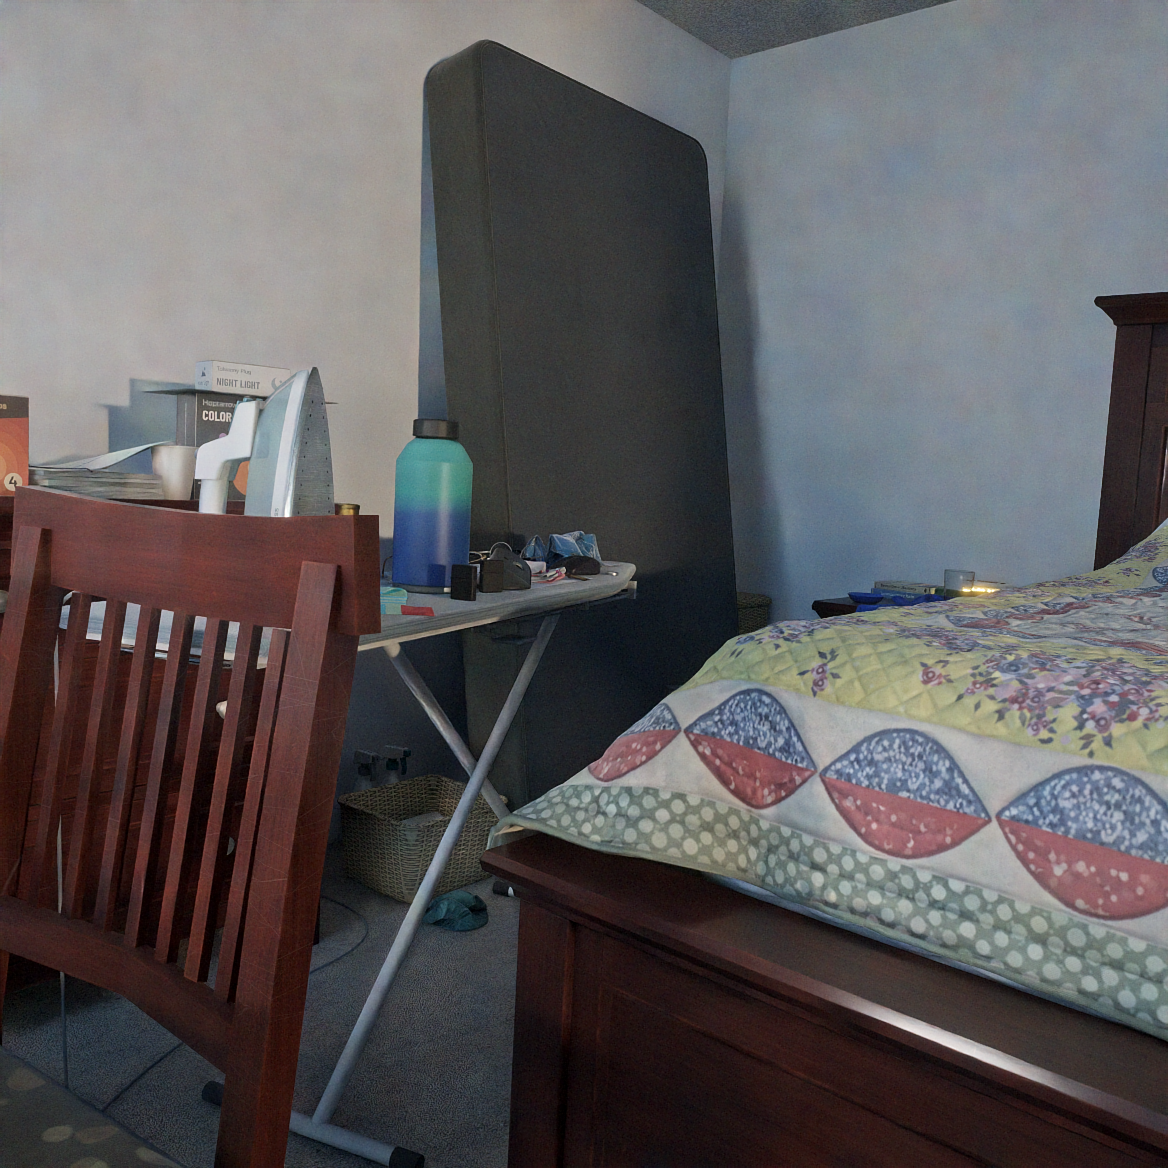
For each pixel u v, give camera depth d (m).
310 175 2.414
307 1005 1.836
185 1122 1.489
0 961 0.938
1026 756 0.897
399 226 2.619
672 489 2.985
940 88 3.125
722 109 3.593
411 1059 1.684
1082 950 0.852
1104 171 2.834
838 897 0.997
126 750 0.880
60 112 1.991
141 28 2.089
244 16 2.252
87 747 0.905
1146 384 2.634
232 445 1.175
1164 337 2.611
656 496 2.926
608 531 2.759
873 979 0.894
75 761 1.689
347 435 2.566
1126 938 0.828
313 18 2.378
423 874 2.293
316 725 0.725
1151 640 1.175
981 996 0.872
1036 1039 0.806
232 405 1.835
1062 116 2.900
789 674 1.068
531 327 2.579
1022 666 0.972
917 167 3.181
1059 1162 0.798
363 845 2.360
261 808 0.777
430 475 1.523
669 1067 1.057
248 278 2.324
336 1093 1.490
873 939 0.975
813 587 3.470
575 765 2.610
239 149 2.276
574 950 1.128
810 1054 0.939
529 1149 1.168
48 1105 0.783
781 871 1.042
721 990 1.002
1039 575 2.988
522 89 2.603
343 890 2.348
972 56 3.058
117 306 2.112
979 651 1.029
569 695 2.608
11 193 1.942
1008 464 3.035
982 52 3.038
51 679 1.640
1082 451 2.899
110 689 0.906
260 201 2.326
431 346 2.736
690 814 1.062
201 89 2.197
